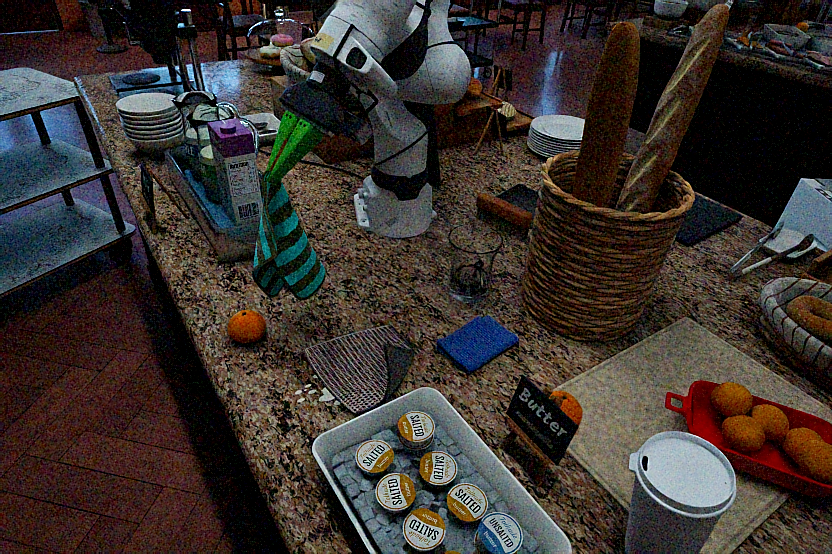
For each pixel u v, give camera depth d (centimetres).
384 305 96.7
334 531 62.8
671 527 51.9
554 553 57.8
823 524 66.6
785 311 97.4
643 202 89.0
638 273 82.9
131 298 235.8
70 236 243.7
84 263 254.7
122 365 203.9
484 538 55.4
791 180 275.1
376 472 62.9
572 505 67.0
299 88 71.3
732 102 286.6
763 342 93.8
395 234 114.9
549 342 91.0
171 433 180.5
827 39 296.5
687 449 54.8
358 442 69.3
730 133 293.5
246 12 514.9
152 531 153.5
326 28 67.8
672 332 94.1
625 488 68.8
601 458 72.3
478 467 66.8
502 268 108.1
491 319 93.2
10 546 148.2
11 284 214.1
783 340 89.1
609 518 65.8
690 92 79.9
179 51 171.3
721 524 65.5
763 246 116.8
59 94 207.7
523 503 61.2
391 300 98.0
